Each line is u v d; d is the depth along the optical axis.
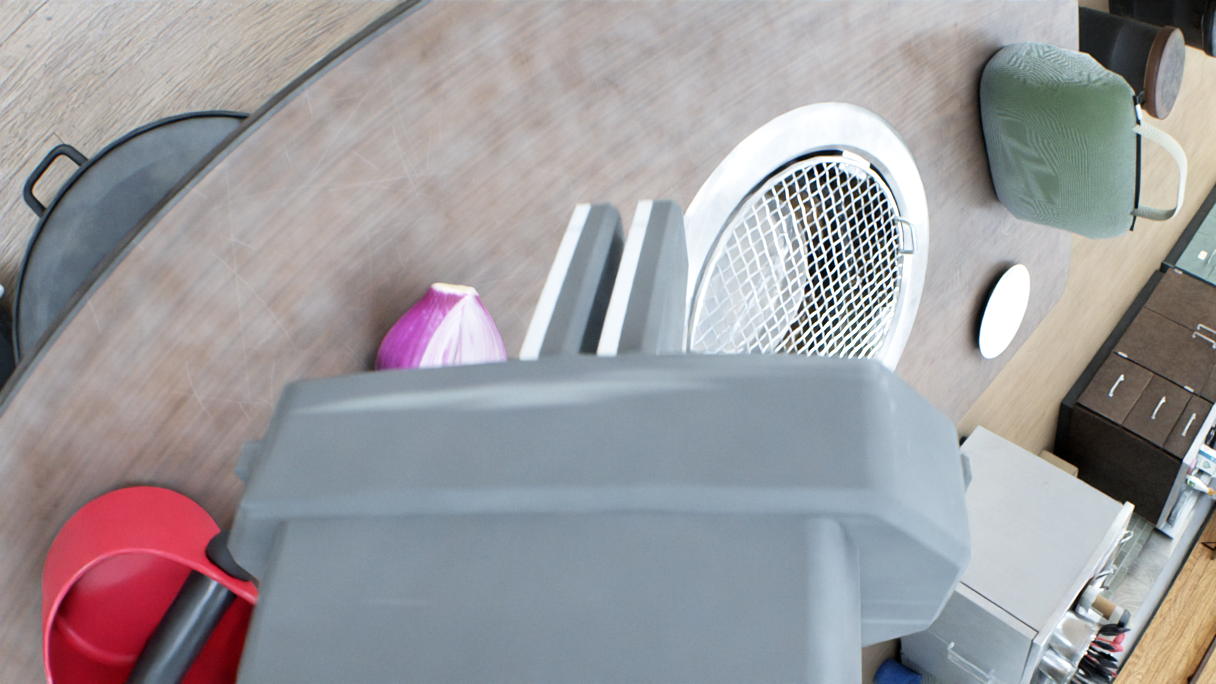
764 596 0.083
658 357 0.094
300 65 0.664
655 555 0.086
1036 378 3.326
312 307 0.314
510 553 0.087
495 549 0.087
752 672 0.080
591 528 0.088
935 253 0.705
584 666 0.081
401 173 0.304
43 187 0.506
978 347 0.912
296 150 0.257
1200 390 3.550
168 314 0.257
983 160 0.665
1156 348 3.743
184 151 0.372
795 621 0.082
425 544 0.088
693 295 0.513
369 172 0.291
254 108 0.660
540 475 0.088
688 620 0.082
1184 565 3.872
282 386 0.326
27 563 0.255
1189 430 3.477
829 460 0.086
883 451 0.087
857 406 0.089
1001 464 2.837
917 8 0.462
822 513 0.086
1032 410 3.539
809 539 0.085
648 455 0.088
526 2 0.283
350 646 0.084
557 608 0.084
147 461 0.287
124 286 0.232
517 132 0.334
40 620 0.273
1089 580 2.558
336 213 0.293
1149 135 0.516
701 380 0.092
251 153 0.242
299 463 0.092
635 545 0.086
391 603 0.086
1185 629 3.729
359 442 0.092
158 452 0.290
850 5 0.419
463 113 0.305
